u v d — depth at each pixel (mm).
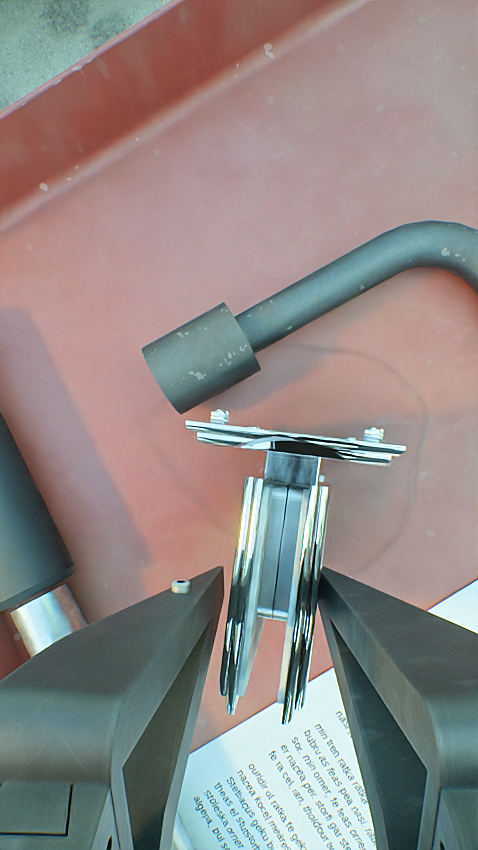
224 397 207
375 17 205
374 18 205
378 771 91
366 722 99
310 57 208
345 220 203
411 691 69
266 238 207
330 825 194
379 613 97
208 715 203
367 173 203
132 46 178
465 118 198
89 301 216
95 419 214
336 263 184
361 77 205
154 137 215
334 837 194
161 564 208
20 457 203
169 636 88
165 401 210
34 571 182
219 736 202
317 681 197
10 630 210
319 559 114
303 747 197
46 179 215
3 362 221
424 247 181
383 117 203
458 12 200
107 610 210
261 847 198
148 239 214
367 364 200
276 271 206
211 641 124
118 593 210
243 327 183
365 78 204
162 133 215
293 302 182
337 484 200
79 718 64
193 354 176
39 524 191
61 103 185
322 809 195
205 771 202
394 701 76
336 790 195
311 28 207
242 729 200
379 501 197
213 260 210
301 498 125
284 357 204
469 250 179
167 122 214
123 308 214
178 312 211
